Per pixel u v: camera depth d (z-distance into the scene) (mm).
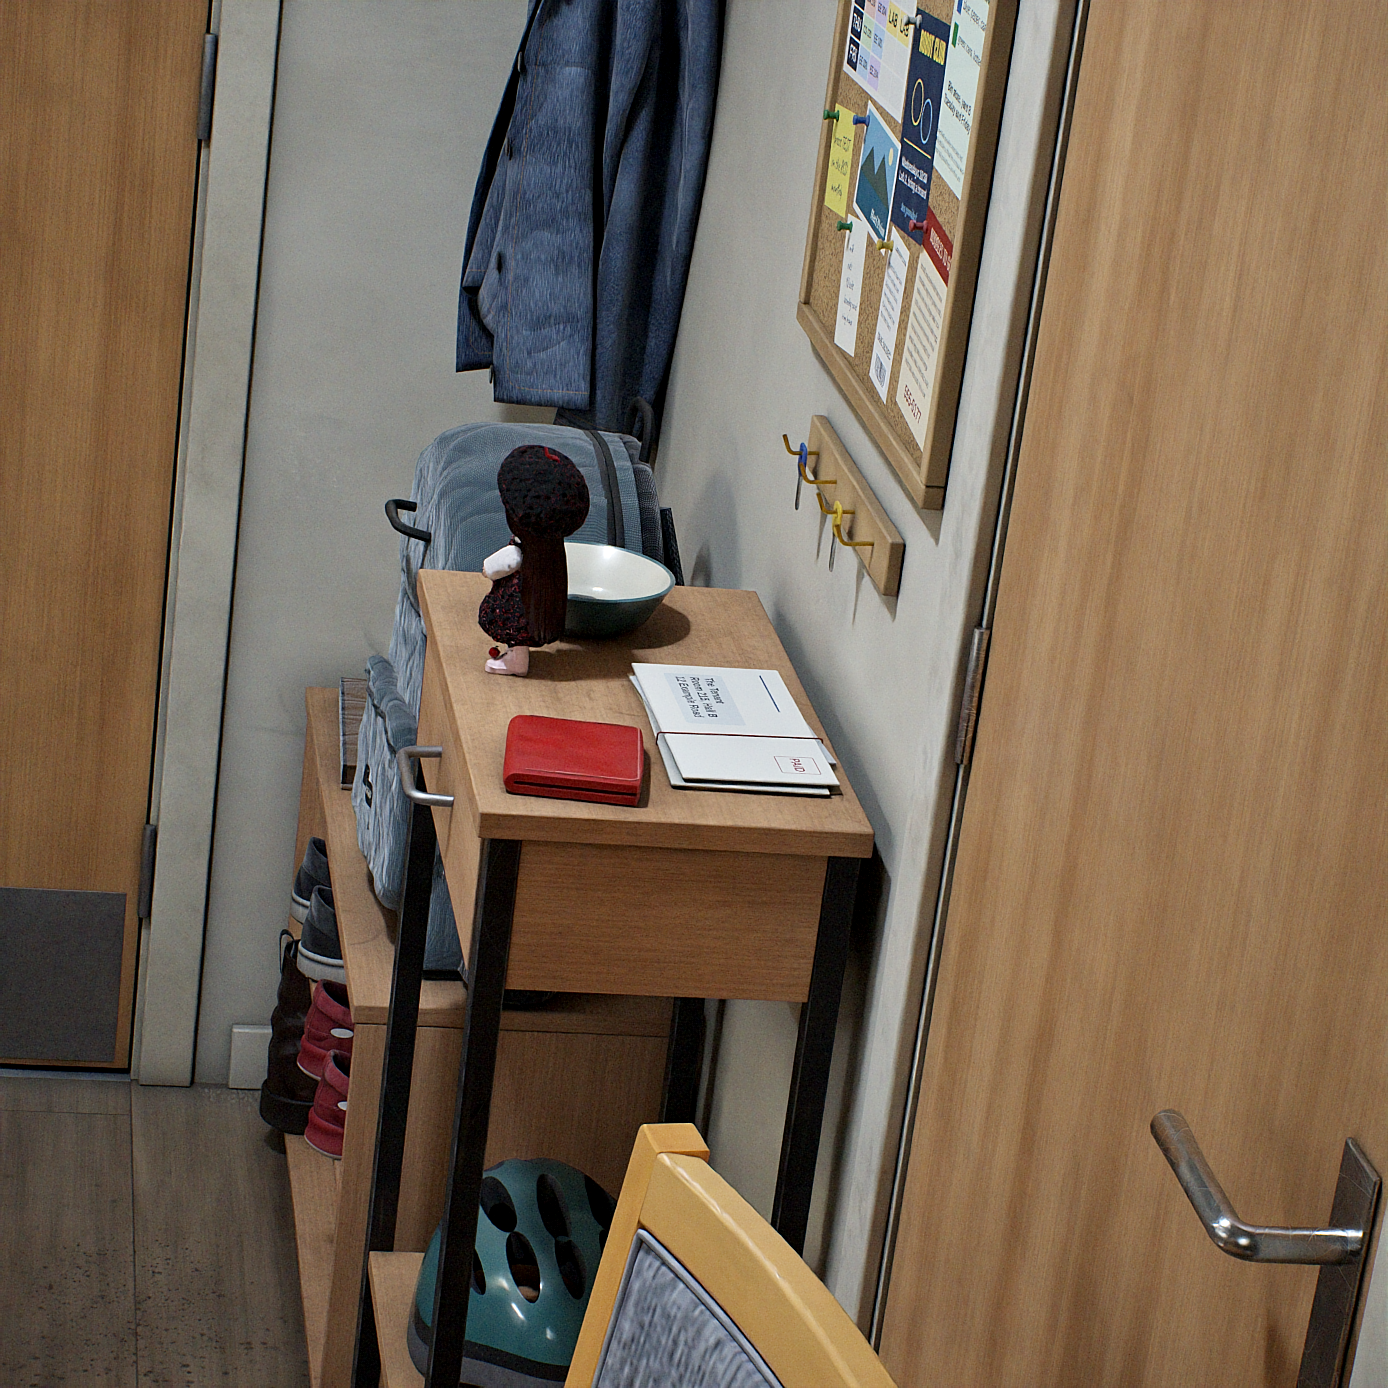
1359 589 1707
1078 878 2119
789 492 2950
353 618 3770
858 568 2695
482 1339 2864
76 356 3631
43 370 3631
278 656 3772
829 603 2783
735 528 3160
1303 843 1760
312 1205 3636
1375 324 1707
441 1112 3130
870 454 2679
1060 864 2157
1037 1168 2166
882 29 2674
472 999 2537
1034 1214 2166
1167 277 2022
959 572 2353
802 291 2868
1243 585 1867
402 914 2993
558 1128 3152
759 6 3193
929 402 2467
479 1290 2904
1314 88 1808
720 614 2909
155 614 3738
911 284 2543
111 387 3648
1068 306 2210
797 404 2940
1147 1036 1977
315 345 3663
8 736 3760
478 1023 2543
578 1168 3168
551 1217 3045
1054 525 2211
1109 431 2112
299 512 3721
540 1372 2844
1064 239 2227
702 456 3331
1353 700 1706
